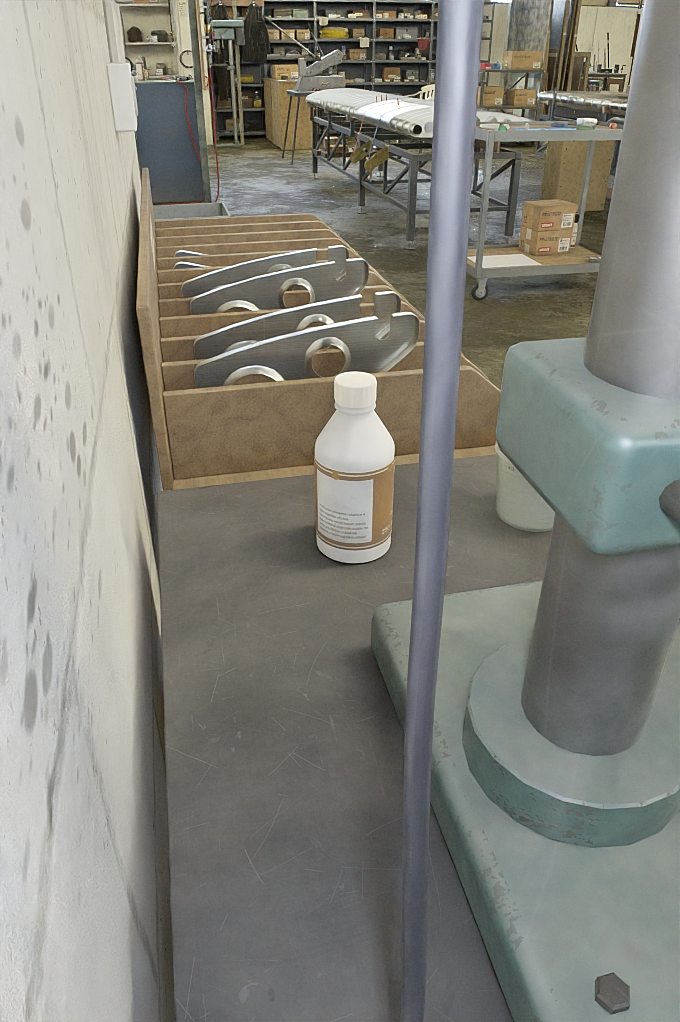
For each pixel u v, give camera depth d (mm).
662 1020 264
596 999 269
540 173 8507
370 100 6087
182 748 421
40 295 312
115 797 351
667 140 207
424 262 4875
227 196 7130
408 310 1032
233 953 324
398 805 389
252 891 349
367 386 512
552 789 315
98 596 377
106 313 598
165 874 528
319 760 414
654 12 202
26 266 289
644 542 242
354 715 442
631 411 230
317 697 455
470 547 591
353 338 823
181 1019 301
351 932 332
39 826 209
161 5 10737
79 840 260
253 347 791
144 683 551
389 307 903
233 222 1561
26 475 248
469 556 581
